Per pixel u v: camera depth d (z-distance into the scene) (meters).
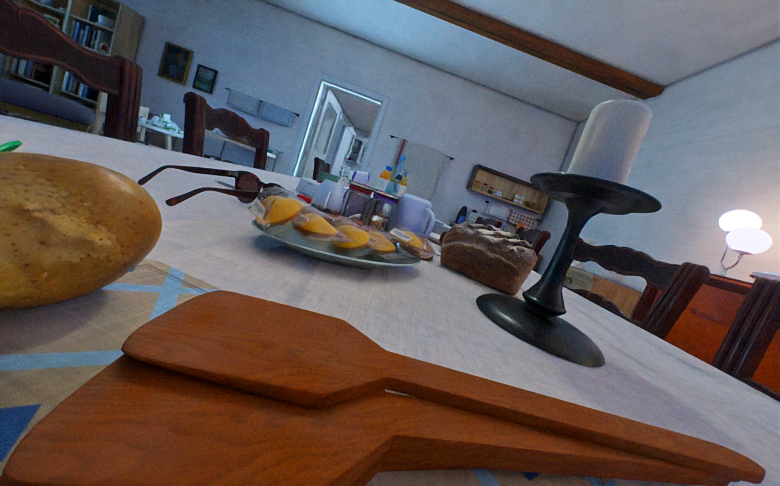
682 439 0.140
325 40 3.601
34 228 0.095
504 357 0.225
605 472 0.118
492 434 0.105
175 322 0.099
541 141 3.808
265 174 0.965
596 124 0.306
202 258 0.212
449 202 3.864
